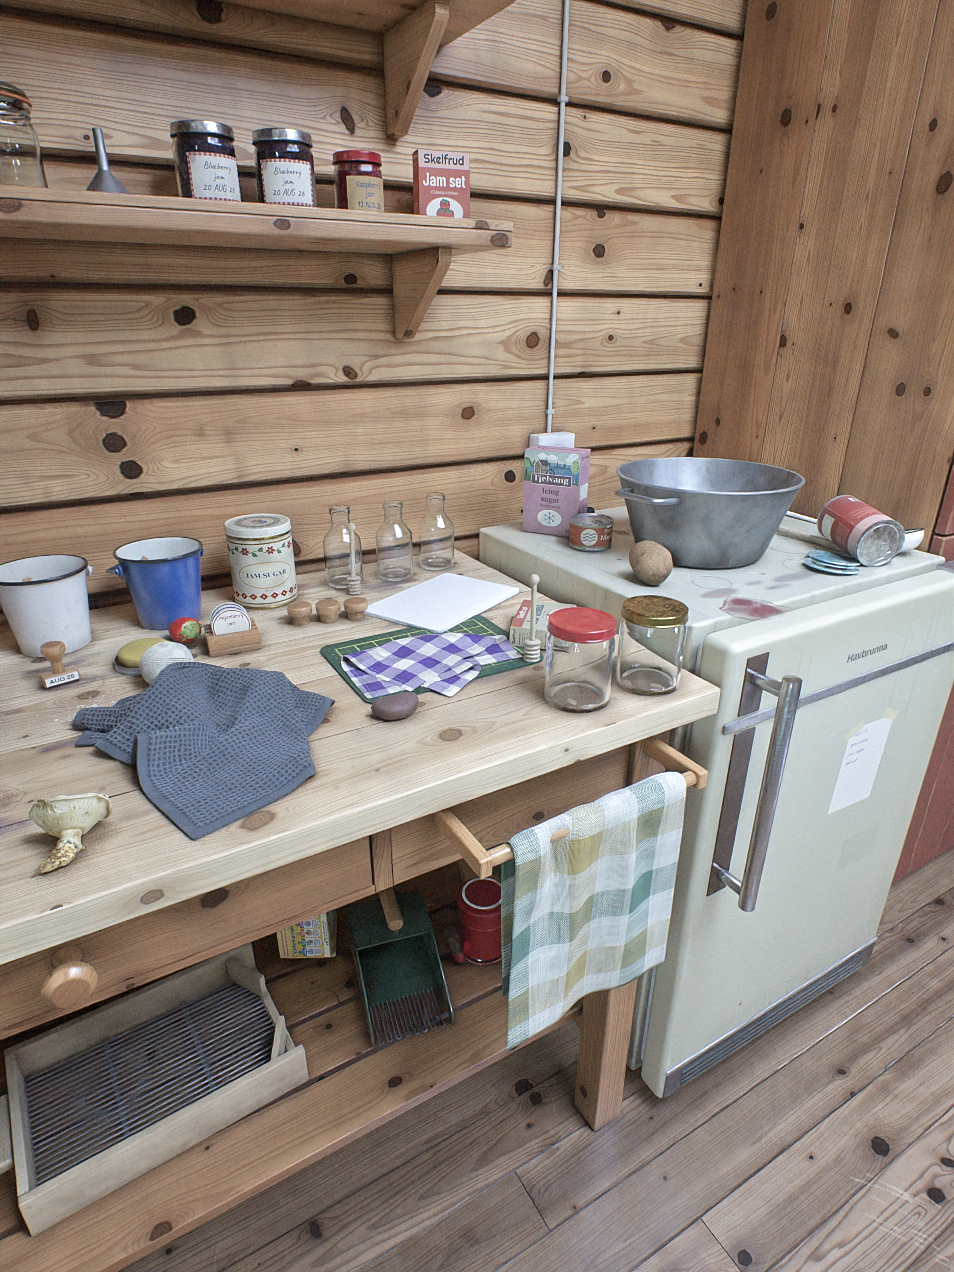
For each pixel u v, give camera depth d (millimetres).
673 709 804
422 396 1220
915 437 1152
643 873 809
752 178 1304
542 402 1343
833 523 1115
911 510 1181
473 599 1082
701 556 1053
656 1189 1080
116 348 975
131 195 771
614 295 1358
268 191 897
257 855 594
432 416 1242
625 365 1407
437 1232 1029
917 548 1185
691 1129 1160
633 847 766
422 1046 1054
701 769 801
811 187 1214
